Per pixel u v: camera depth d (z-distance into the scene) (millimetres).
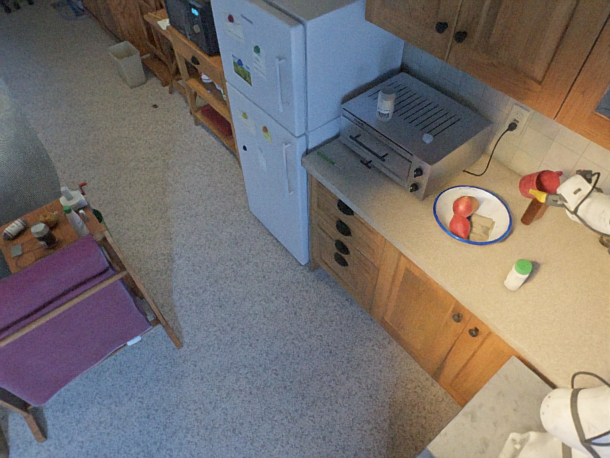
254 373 2156
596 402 804
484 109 1710
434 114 1676
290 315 2355
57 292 1647
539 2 1045
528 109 1559
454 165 1628
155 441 1960
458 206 1505
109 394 2093
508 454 1118
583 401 825
